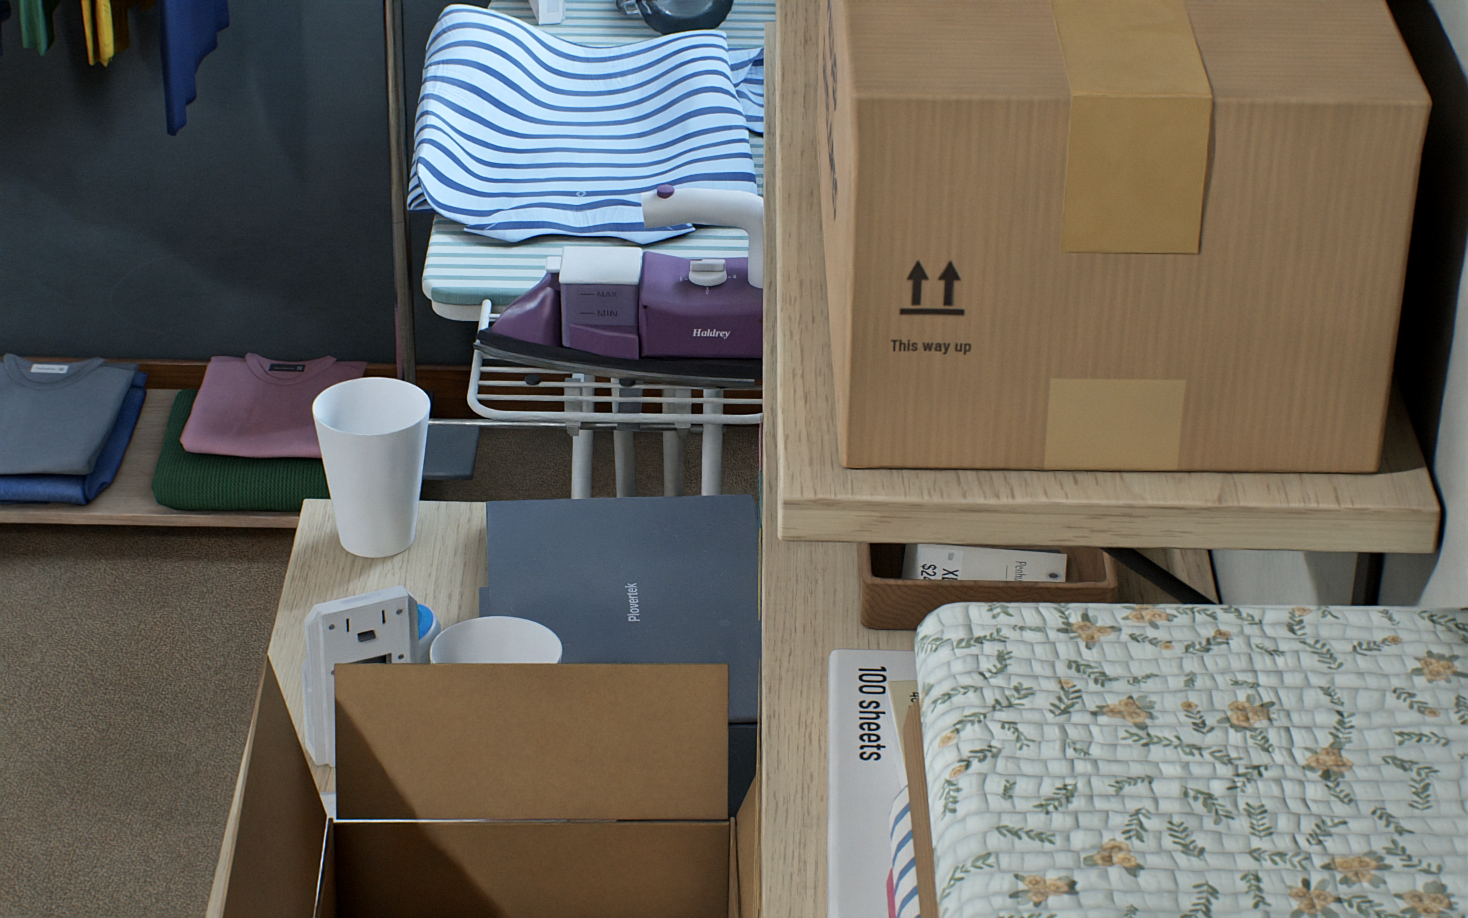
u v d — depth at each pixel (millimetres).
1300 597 1490
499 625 2289
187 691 3926
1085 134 1135
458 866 2128
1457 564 1169
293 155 4306
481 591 2495
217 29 4095
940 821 910
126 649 4002
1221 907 867
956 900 875
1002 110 1131
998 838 892
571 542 2555
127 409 4283
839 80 1216
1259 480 1201
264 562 4177
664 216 2760
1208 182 1145
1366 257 1160
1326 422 1194
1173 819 900
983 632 979
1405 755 928
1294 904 869
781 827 1548
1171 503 1187
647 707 2107
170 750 3822
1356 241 1157
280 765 2017
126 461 4204
